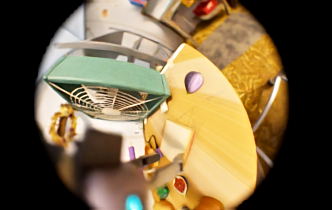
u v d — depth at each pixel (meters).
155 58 0.329
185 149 0.121
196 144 0.115
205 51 0.668
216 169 0.059
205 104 0.113
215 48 0.521
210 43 0.564
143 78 0.155
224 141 0.068
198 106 0.128
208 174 0.066
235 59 0.339
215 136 0.085
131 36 0.840
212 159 0.074
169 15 0.356
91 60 0.088
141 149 0.477
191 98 0.146
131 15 0.441
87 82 0.076
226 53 0.412
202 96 0.121
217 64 0.549
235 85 0.394
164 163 0.201
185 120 0.155
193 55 0.139
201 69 0.122
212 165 0.069
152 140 0.321
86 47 0.124
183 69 0.175
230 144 0.057
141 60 1.026
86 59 0.079
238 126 0.054
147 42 1.056
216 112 0.091
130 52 0.260
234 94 0.065
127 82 0.124
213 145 0.083
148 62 1.109
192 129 0.130
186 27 0.760
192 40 0.685
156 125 0.295
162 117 0.255
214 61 0.577
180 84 0.184
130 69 0.146
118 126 0.466
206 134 0.101
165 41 1.081
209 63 0.103
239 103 0.057
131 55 0.281
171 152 0.158
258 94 0.185
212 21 0.380
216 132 0.085
